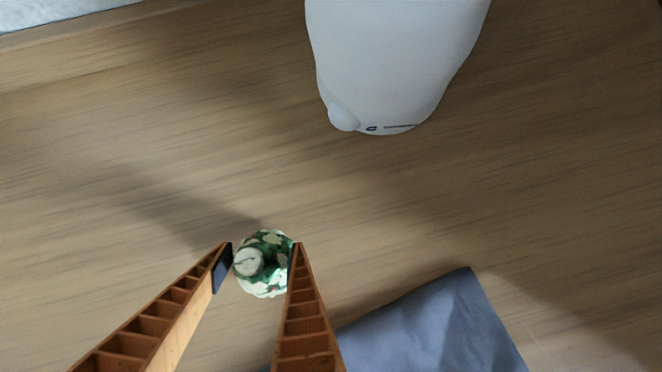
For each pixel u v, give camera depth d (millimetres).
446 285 216
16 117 253
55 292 229
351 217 236
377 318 213
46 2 210
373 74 163
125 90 255
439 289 215
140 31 232
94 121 251
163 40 245
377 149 244
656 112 247
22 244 235
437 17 134
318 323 137
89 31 222
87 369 114
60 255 233
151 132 249
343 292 226
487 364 205
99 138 249
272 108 251
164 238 235
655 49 256
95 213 238
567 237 231
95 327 224
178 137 248
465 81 253
